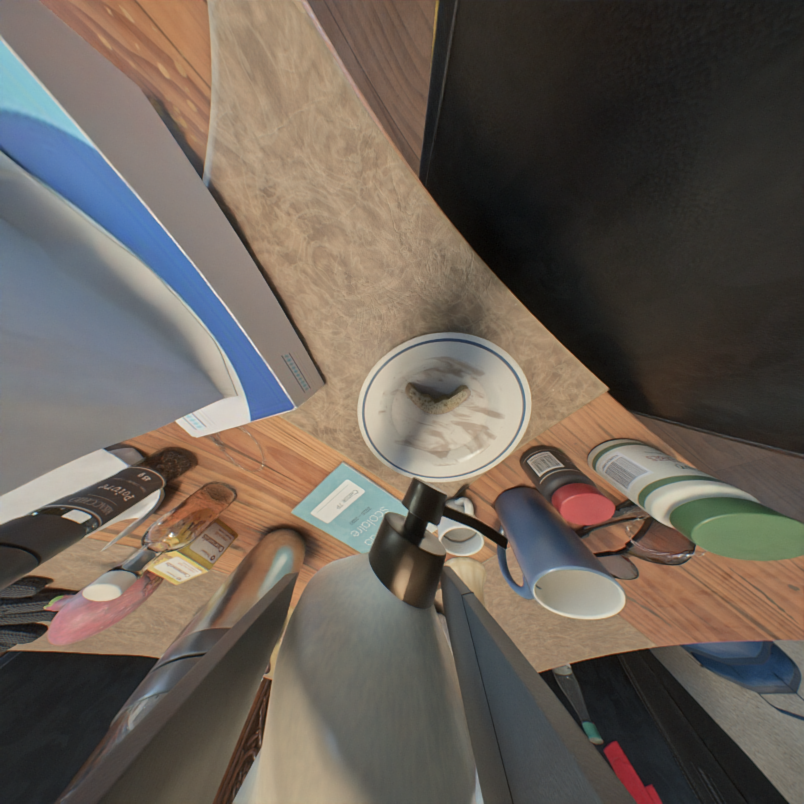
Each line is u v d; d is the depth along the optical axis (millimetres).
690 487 207
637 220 138
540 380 238
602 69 113
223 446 300
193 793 50
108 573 243
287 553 328
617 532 328
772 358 156
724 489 204
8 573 206
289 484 326
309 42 158
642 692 843
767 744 1102
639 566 351
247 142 176
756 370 164
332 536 373
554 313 234
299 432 285
